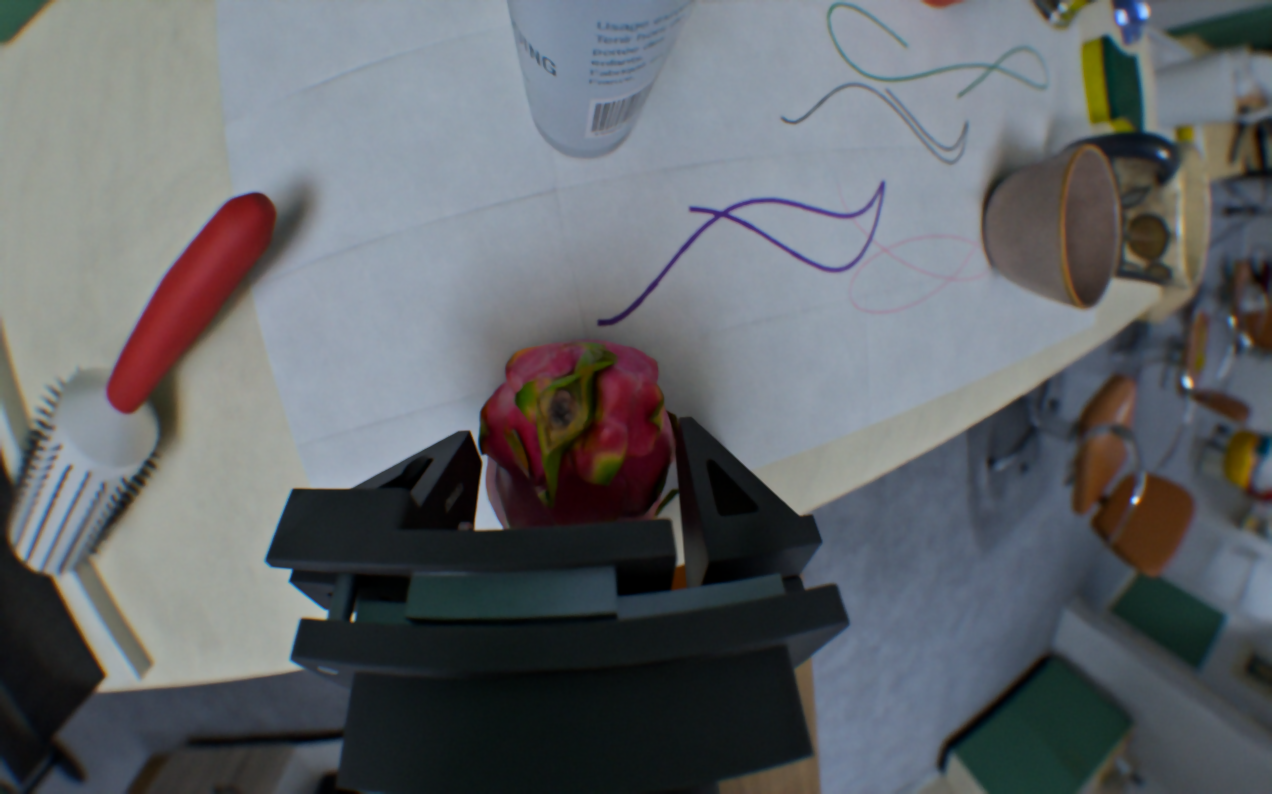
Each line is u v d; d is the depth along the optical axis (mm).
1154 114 279
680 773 52
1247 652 1377
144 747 945
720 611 67
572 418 94
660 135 183
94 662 132
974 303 245
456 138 163
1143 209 181
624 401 106
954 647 1842
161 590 160
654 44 86
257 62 131
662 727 57
